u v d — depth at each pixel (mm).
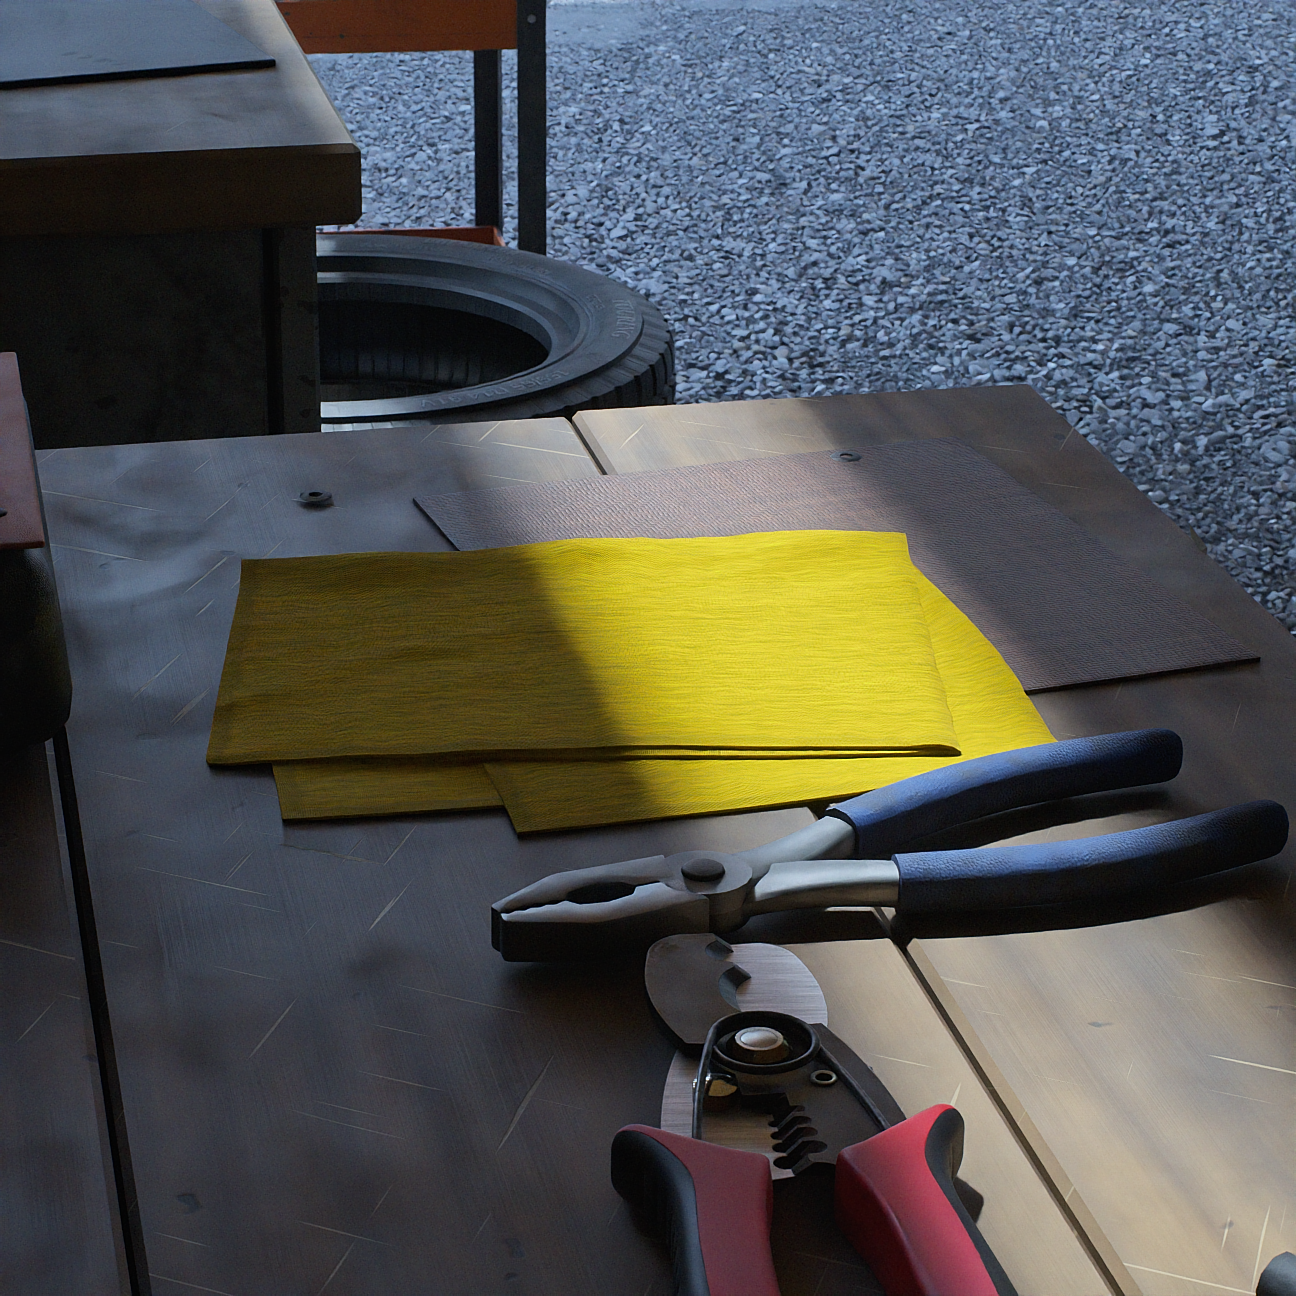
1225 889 731
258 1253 593
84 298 1193
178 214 1174
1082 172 4920
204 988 684
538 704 810
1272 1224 605
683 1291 558
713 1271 559
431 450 998
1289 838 755
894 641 846
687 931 698
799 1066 630
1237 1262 593
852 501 956
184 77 1275
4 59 1288
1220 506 3610
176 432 1220
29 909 714
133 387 1210
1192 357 4099
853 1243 594
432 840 750
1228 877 737
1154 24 5933
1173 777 778
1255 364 4067
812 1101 622
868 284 4370
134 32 1336
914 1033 670
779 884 709
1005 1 6087
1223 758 796
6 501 792
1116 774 769
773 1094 625
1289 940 709
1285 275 4431
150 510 948
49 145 1174
